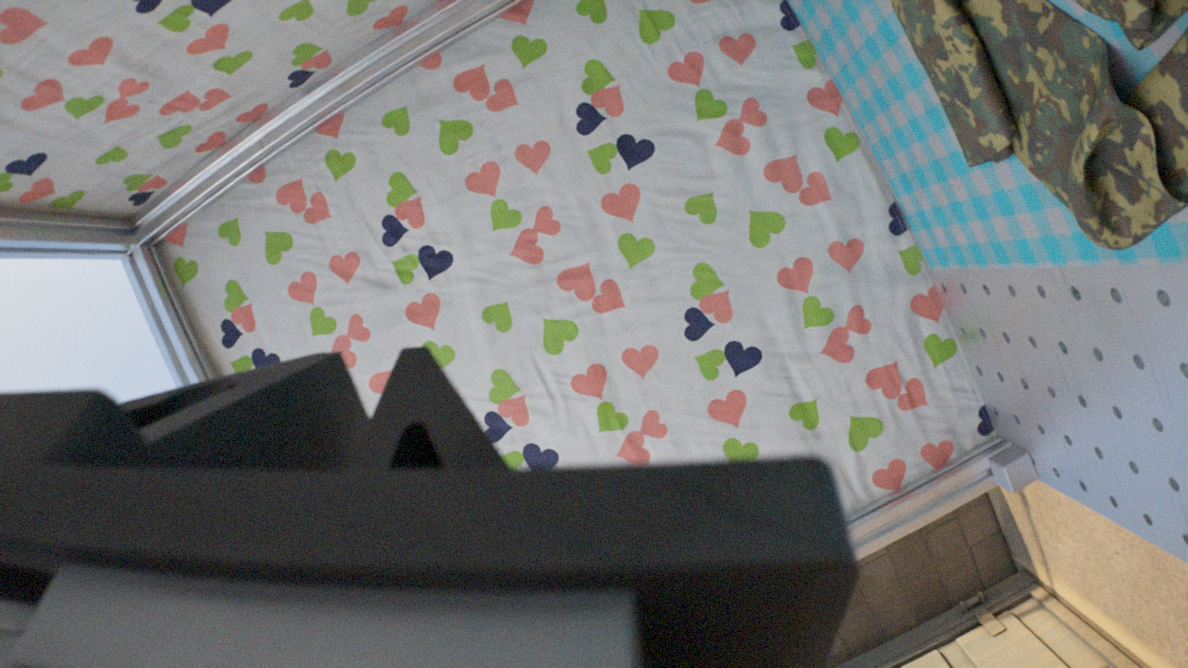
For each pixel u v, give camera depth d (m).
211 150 0.743
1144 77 0.278
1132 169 0.308
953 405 0.745
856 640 3.271
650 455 0.783
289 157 0.781
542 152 0.755
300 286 0.798
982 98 0.416
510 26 0.741
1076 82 0.337
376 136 0.769
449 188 0.769
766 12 0.715
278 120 0.744
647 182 0.749
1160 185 0.288
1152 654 1.917
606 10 0.730
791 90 0.723
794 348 0.755
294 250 0.793
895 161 0.666
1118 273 0.388
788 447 0.768
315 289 0.796
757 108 0.728
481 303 0.780
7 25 0.375
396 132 0.766
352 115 0.769
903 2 0.439
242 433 0.069
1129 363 0.417
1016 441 0.691
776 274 0.748
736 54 0.723
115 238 0.731
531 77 0.746
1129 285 0.382
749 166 0.737
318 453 0.086
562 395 0.784
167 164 0.709
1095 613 2.316
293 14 0.587
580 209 0.758
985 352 0.674
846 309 0.745
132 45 0.485
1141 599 1.888
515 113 0.752
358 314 0.795
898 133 0.624
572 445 0.790
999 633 2.716
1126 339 0.410
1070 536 2.324
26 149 0.511
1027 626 2.677
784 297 0.750
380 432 0.080
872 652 3.122
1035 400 0.602
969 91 0.424
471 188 0.766
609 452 0.787
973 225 0.568
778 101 0.725
